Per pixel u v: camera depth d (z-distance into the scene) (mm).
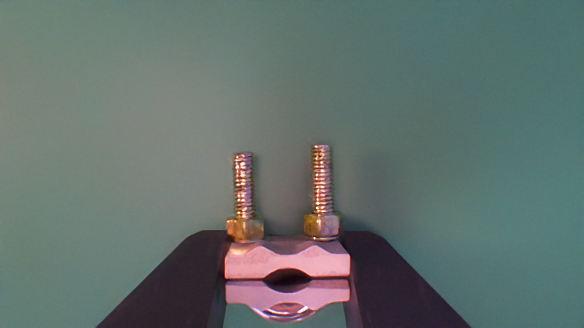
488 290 190
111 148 186
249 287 149
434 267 190
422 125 191
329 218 169
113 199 186
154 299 136
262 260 149
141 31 187
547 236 192
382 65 190
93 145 186
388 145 190
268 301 149
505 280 191
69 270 185
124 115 187
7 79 185
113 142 186
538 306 191
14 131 185
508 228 191
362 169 189
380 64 190
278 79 189
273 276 169
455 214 190
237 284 149
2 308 183
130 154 186
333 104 189
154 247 186
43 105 185
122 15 187
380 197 189
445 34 192
